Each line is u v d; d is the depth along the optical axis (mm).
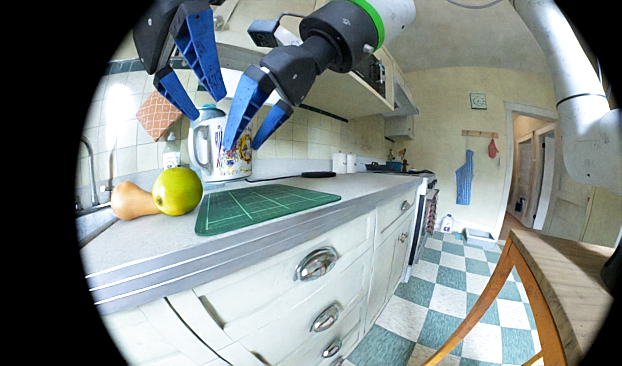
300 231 168
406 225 771
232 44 193
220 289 112
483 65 1138
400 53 1487
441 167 2028
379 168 1127
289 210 165
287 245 154
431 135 2023
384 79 705
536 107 808
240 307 131
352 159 1054
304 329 237
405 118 1509
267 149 650
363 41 112
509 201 2838
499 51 716
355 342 510
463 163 1803
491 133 1423
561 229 635
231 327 109
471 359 336
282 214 151
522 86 861
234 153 130
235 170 136
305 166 853
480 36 669
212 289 99
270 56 81
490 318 542
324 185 401
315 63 125
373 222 403
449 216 1940
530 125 1552
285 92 139
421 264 1317
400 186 465
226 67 274
